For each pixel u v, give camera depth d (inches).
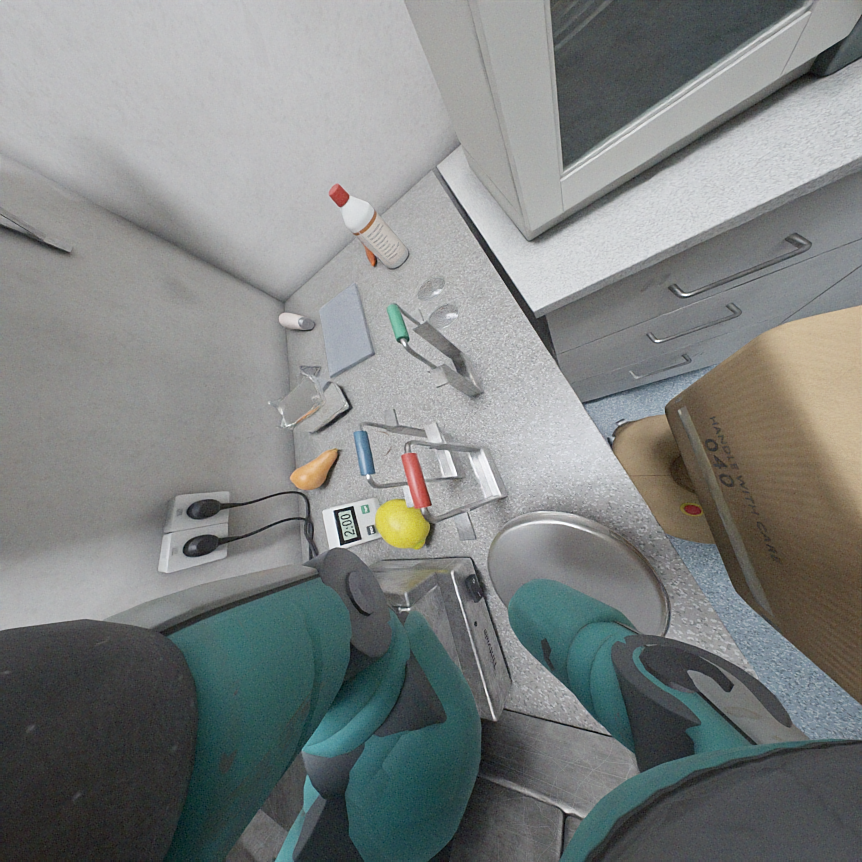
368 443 9.30
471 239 18.31
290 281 31.07
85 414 15.00
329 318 25.70
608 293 14.96
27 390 13.72
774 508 8.02
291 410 20.61
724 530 11.76
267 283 30.77
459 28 8.73
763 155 10.64
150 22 14.08
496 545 10.30
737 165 11.03
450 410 16.12
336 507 16.05
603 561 8.42
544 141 10.40
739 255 13.82
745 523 9.88
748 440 8.38
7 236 15.87
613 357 24.68
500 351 15.15
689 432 12.57
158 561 14.60
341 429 21.47
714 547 32.23
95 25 13.88
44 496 12.63
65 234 18.30
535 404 13.39
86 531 13.13
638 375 31.92
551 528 9.41
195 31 14.56
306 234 26.19
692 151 12.06
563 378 12.93
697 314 19.38
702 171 11.67
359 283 24.85
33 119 16.45
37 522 12.15
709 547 32.46
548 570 9.18
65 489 13.22
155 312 20.67
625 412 40.21
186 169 19.96
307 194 22.93
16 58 14.38
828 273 17.15
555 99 9.36
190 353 21.36
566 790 7.97
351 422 20.98
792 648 27.69
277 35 15.15
